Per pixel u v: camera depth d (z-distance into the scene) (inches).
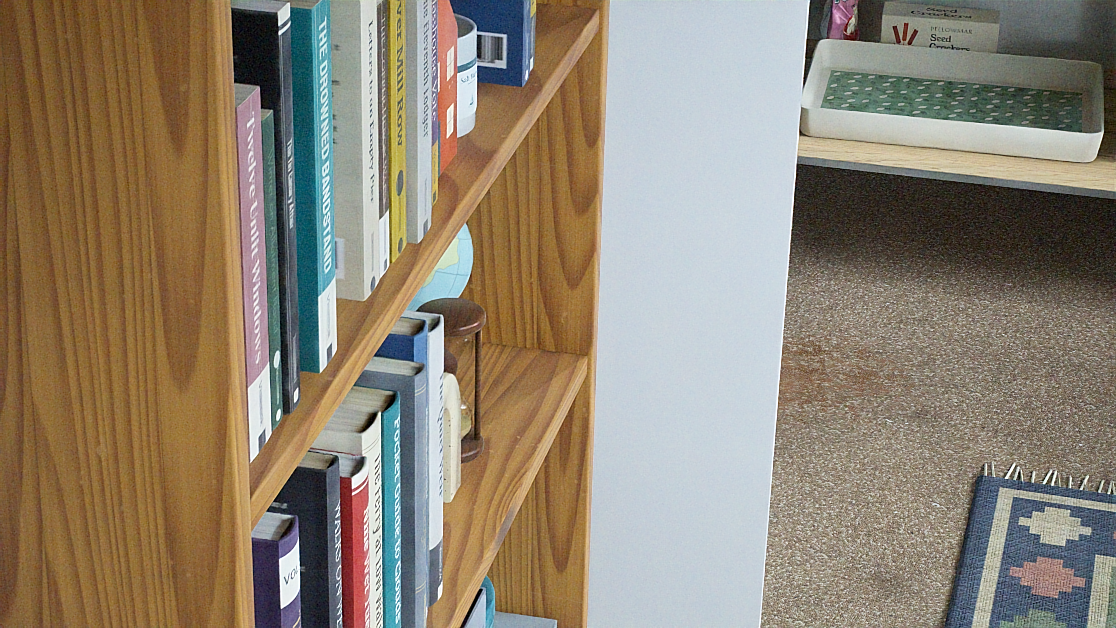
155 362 45.03
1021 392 118.61
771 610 100.14
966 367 120.94
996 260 132.93
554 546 84.83
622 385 91.66
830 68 135.17
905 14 135.55
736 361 90.63
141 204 43.60
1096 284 130.37
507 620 85.60
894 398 117.69
